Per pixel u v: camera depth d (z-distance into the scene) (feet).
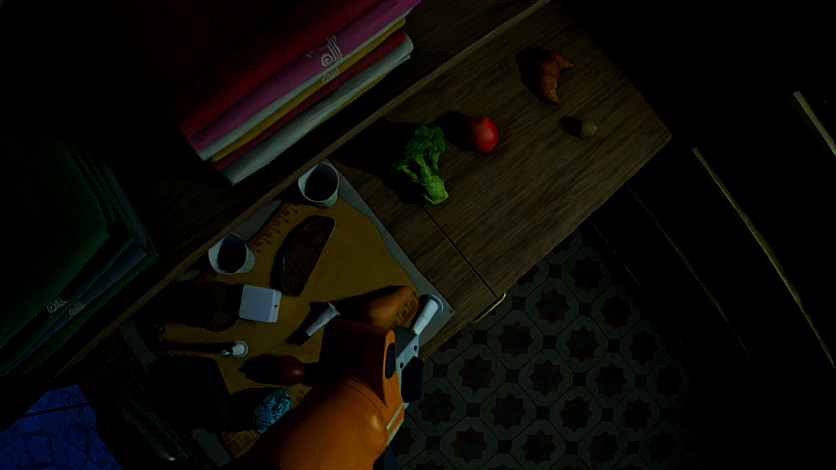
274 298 3.056
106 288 1.304
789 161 2.907
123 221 1.249
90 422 5.539
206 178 1.478
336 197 3.298
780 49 3.311
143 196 1.454
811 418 5.181
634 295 6.328
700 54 3.859
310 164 1.531
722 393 6.223
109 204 1.153
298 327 3.241
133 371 3.140
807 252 3.601
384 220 3.430
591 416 6.050
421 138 3.057
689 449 6.071
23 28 1.195
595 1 3.842
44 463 5.388
